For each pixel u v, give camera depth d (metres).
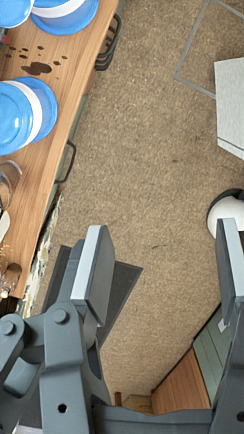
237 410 0.051
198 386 1.848
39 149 0.532
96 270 0.099
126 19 1.147
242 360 0.063
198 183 1.562
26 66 0.457
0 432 0.067
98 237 0.108
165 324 2.063
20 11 0.232
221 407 0.052
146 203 1.593
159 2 1.116
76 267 0.105
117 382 2.407
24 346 0.082
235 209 1.447
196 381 1.896
